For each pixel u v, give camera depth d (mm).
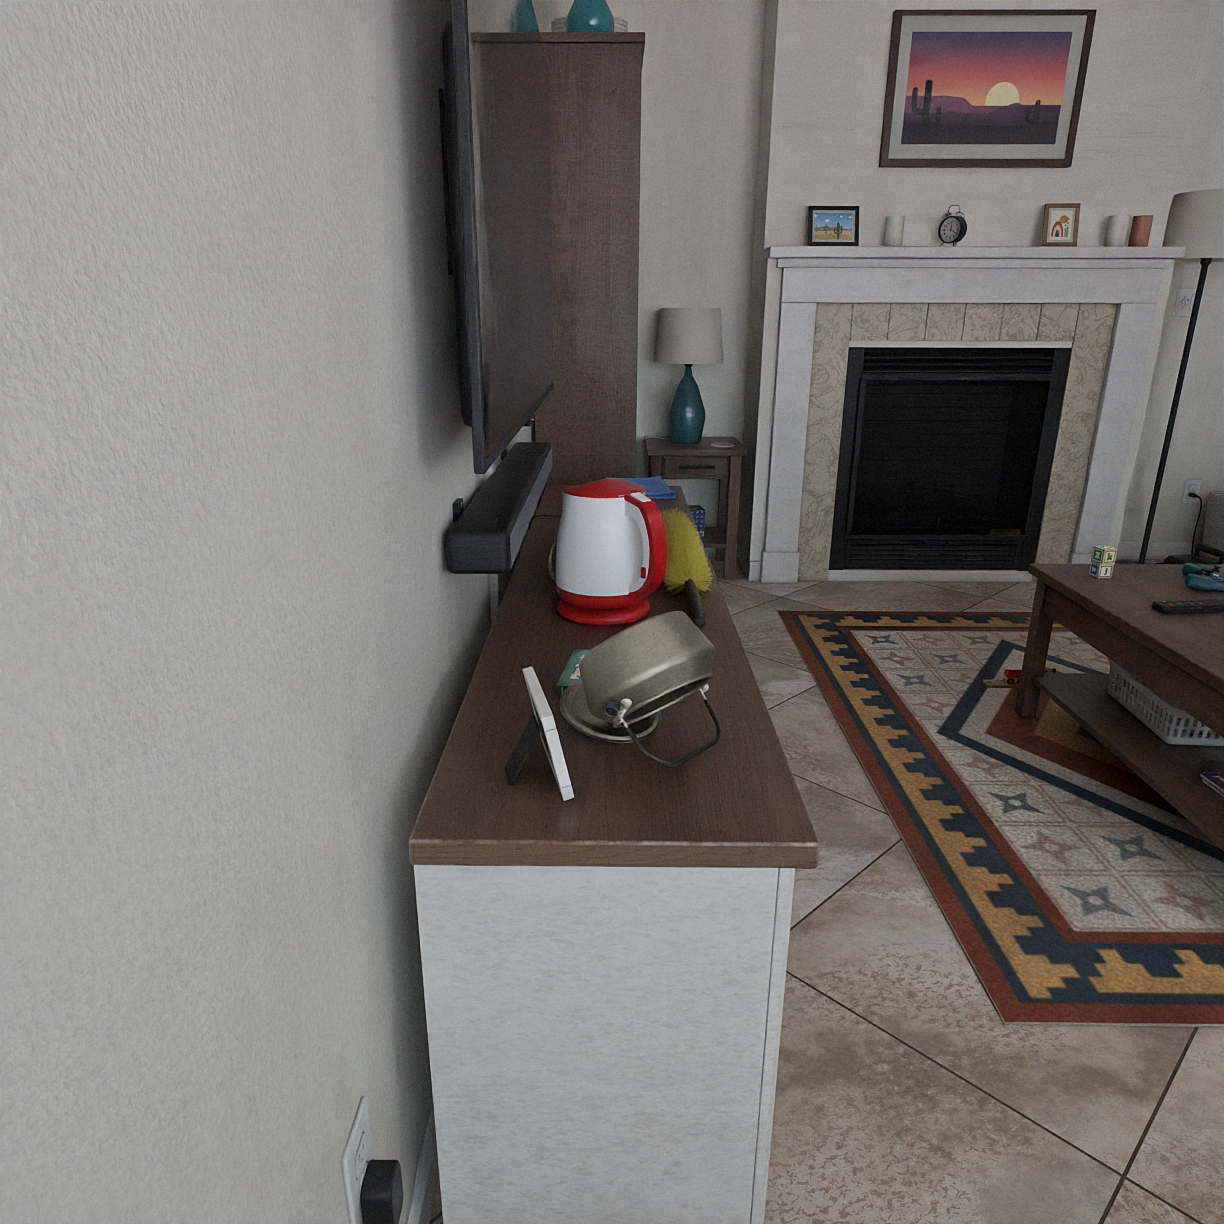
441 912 876
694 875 858
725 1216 1013
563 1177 995
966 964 1581
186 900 501
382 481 923
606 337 2490
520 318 1381
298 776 680
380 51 906
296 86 667
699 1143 976
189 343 501
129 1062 443
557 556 1417
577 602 1396
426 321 1136
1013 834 1967
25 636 362
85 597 404
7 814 352
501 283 1145
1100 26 3247
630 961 893
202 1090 523
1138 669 1988
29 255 364
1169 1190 1173
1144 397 3582
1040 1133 1255
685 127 3628
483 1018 920
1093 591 2200
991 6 3230
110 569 424
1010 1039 1417
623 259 2421
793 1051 1393
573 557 1376
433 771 1197
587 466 2613
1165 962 1579
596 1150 981
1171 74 3295
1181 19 3237
